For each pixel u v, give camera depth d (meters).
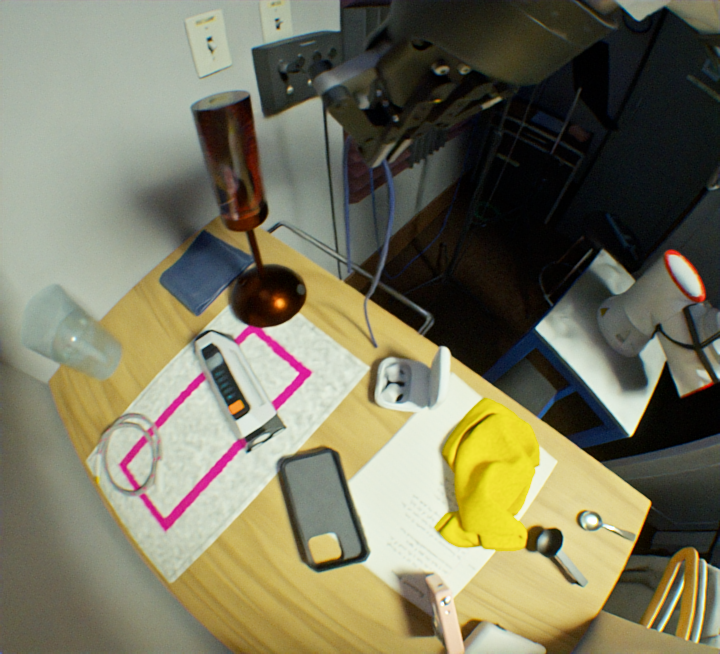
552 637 0.237
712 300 1.221
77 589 0.152
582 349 0.529
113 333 0.445
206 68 0.352
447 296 1.527
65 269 0.357
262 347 0.441
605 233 0.961
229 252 0.517
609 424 0.486
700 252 1.142
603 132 1.418
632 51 0.885
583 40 0.055
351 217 1.065
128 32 0.213
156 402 0.391
